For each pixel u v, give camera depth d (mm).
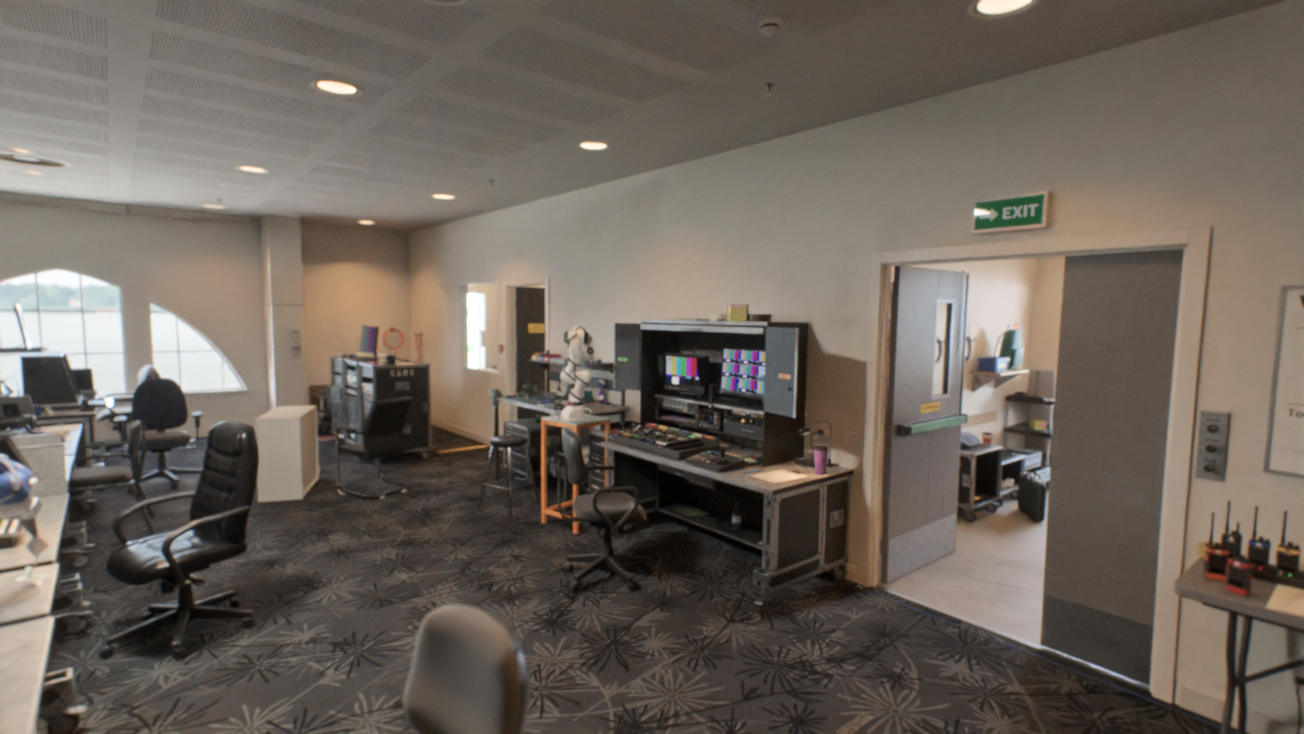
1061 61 3173
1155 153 2923
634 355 5136
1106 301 3129
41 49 3246
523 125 4309
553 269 6937
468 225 8543
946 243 3650
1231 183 2738
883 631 3556
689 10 2661
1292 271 2614
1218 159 2766
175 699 2892
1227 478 2788
